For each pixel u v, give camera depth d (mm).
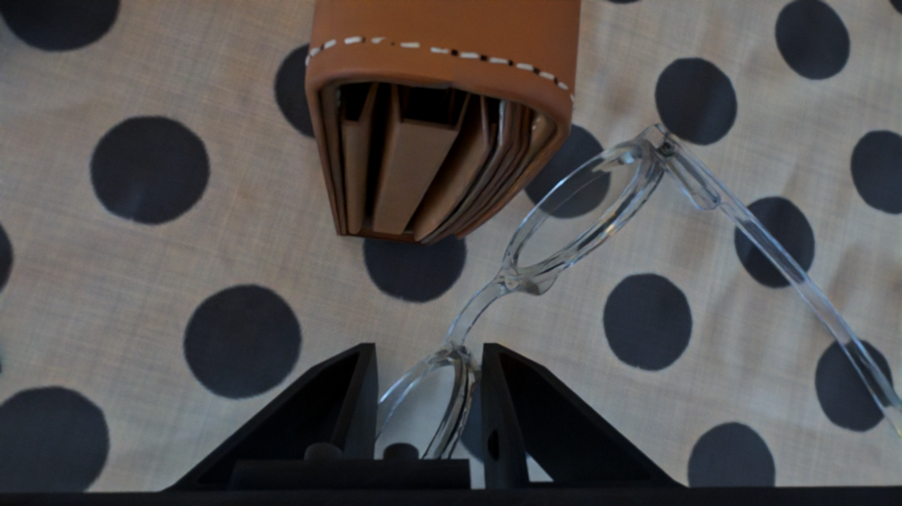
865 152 179
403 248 149
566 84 50
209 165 143
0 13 138
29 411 129
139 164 140
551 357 153
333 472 52
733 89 173
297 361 141
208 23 147
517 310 153
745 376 162
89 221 136
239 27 148
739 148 171
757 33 177
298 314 142
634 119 166
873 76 183
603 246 159
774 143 173
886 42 186
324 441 110
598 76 165
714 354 162
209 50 146
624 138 164
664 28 171
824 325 169
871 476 166
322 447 54
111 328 134
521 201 156
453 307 149
